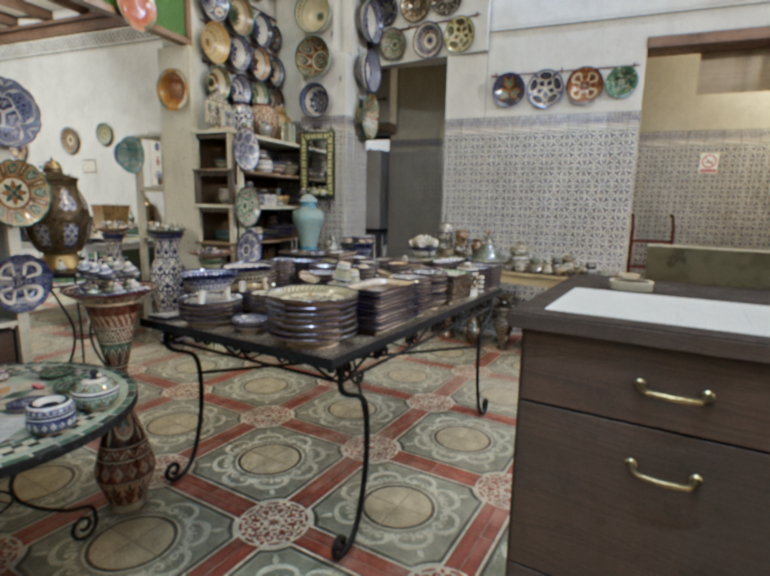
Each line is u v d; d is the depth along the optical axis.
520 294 4.503
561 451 0.910
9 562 1.560
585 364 0.866
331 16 4.290
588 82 4.018
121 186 6.089
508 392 3.071
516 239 4.441
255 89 4.455
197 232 3.938
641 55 3.880
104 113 6.007
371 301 1.647
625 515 0.866
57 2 5.499
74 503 1.869
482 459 2.251
